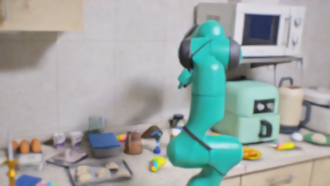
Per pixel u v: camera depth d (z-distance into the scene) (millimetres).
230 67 1192
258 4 1779
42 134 1826
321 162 1998
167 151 1162
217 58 1175
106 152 1770
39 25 1406
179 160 1135
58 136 1750
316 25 2543
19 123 1771
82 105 1896
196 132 1128
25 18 1377
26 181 1435
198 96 1124
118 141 1759
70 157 1652
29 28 1392
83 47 1828
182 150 1131
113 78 1940
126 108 2017
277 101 1953
